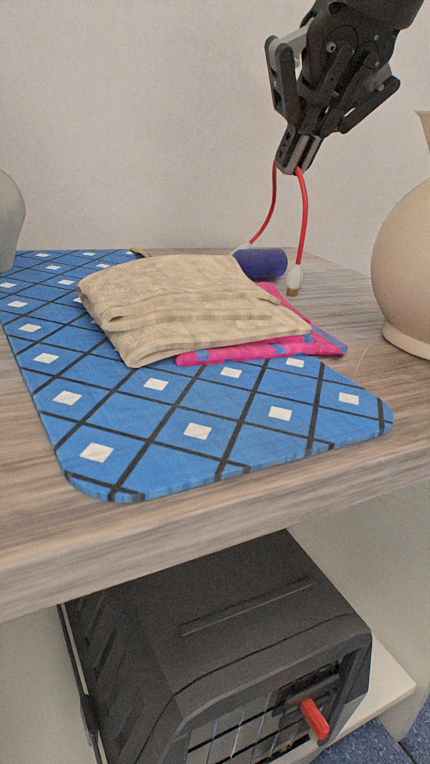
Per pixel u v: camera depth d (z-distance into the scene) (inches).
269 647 14.45
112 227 23.15
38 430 9.02
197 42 21.13
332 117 15.45
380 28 13.76
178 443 8.85
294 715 16.41
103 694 16.37
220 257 16.07
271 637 14.73
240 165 24.75
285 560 17.57
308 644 14.64
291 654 14.29
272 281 20.47
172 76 21.30
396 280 13.36
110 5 19.03
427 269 12.48
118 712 15.36
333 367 12.99
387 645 24.15
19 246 21.58
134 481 7.77
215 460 8.49
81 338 12.72
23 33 18.16
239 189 25.34
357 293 20.11
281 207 27.05
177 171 23.37
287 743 18.81
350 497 9.47
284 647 14.48
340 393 11.31
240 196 25.56
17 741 19.02
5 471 7.89
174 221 24.48
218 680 13.39
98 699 16.62
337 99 14.99
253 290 14.04
